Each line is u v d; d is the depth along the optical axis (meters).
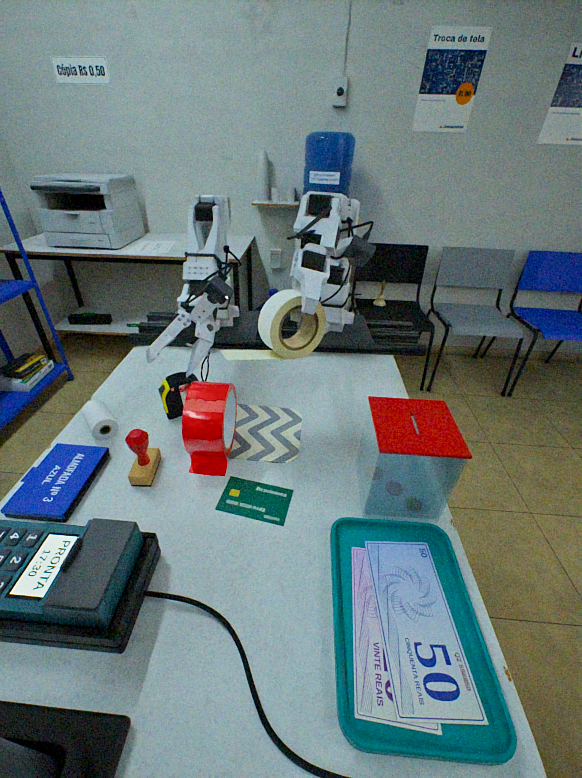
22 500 0.403
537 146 1.933
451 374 2.466
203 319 0.543
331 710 0.270
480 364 2.591
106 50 1.835
